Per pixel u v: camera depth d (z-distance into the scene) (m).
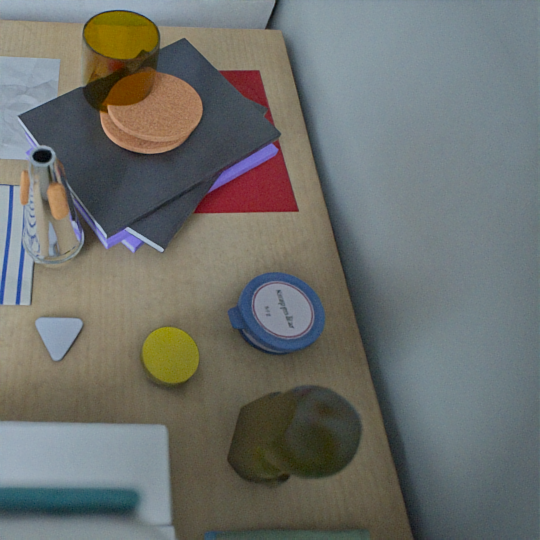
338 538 0.326
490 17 0.303
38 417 0.371
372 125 0.433
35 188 0.333
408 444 0.372
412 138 0.378
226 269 0.440
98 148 0.453
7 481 0.284
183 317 0.415
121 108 0.452
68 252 0.403
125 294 0.425
